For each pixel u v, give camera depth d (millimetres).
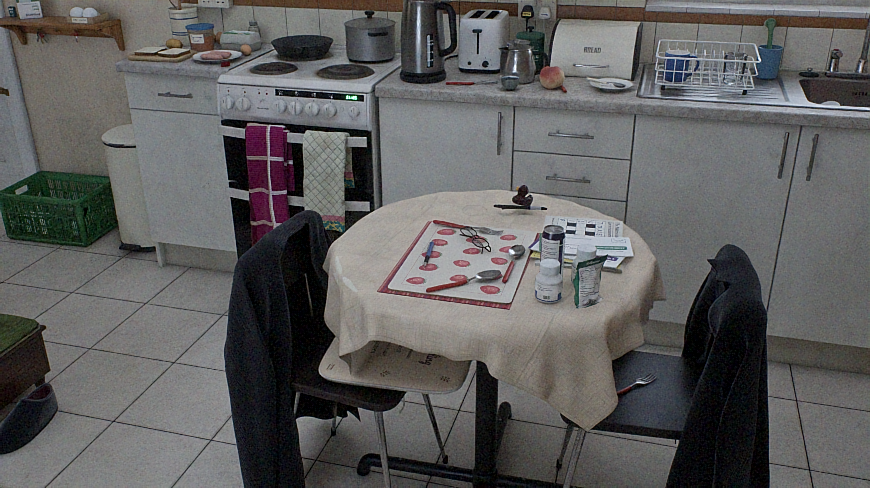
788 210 2661
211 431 2616
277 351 2066
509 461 2471
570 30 2981
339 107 2901
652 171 2734
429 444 2547
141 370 2934
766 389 1850
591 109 2685
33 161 4178
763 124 2574
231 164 3134
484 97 2771
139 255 3792
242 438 2148
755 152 2616
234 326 2031
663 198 2761
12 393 2649
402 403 2740
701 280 2842
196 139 3328
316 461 2481
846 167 2557
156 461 2488
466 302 1774
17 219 4014
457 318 1705
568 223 2141
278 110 2933
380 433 2072
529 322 1691
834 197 2604
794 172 2607
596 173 2791
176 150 3377
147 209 3544
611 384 1738
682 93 2751
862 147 2521
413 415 2680
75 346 3087
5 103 4112
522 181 2879
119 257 3775
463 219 2190
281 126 2947
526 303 1773
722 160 2655
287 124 3039
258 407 2082
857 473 2412
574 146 2775
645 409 1968
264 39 3560
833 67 2890
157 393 2806
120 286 3517
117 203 3759
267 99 2970
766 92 2742
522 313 1725
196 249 3624
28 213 3870
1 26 3766
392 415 2682
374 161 2982
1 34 3924
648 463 2459
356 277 1890
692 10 3035
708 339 2108
